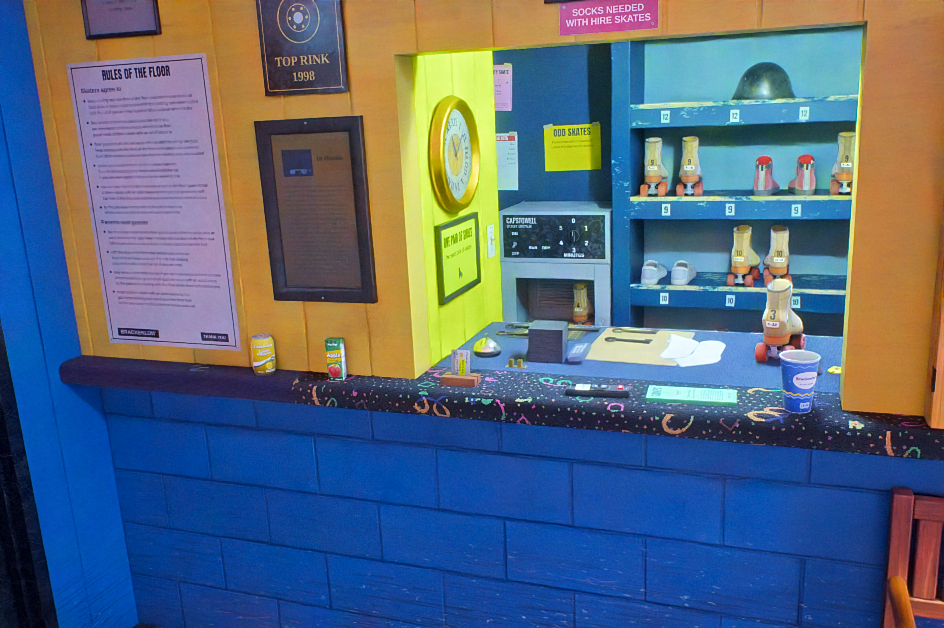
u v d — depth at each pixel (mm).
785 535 2149
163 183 2462
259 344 2394
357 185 2230
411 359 2327
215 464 2742
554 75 4021
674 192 3857
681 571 2272
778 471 2115
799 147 3723
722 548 2216
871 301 1887
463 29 2050
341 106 2211
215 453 2731
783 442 1934
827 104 3293
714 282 3757
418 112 2283
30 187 2530
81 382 2641
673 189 3953
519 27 2003
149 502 2886
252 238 2407
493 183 2896
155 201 2488
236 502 2752
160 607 2994
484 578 2495
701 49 3761
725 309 4008
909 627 1813
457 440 2410
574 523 2347
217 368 2523
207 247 2465
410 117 2235
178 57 2340
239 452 2695
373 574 2632
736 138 3803
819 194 3528
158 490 2857
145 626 3026
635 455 2235
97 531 2840
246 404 2638
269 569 2774
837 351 2411
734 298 3597
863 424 1881
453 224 2511
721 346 2495
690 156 3538
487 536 2455
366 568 2636
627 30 1918
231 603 2871
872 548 2082
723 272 3962
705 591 2263
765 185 3480
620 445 2243
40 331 2588
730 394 2071
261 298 2447
